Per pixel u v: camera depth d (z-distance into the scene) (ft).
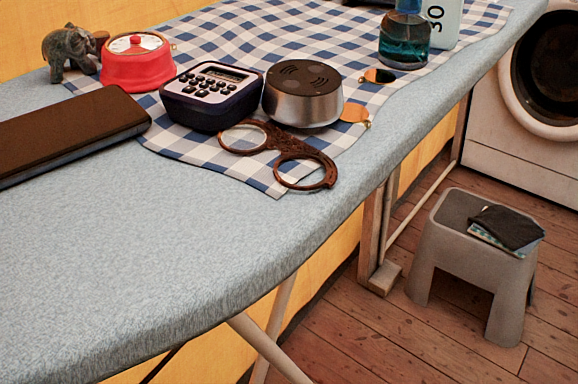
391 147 1.545
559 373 4.813
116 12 2.546
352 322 5.201
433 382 4.696
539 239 4.981
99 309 1.018
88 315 1.006
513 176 6.985
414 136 1.655
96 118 1.502
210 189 1.335
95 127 1.468
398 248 6.073
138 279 1.083
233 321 2.015
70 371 0.952
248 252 1.157
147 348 1.025
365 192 1.450
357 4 2.537
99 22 2.475
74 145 1.400
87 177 1.359
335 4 2.527
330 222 1.316
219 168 1.400
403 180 6.523
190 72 1.667
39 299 1.033
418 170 6.944
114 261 1.122
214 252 1.154
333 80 1.565
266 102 1.554
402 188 6.569
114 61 1.699
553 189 6.722
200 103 1.483
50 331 0.974
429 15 2.053
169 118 1.607
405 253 6.010
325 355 4.885
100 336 0.978
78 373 0.962
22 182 1.333
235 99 1.510
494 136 6.959
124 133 1.469
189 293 1.063
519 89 6.496
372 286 5.503
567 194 6.636
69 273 1.090
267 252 1.167
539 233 4.989
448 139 7.715
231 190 1.334
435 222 5.159
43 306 1.019
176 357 3.664
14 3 2.105
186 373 3.811
